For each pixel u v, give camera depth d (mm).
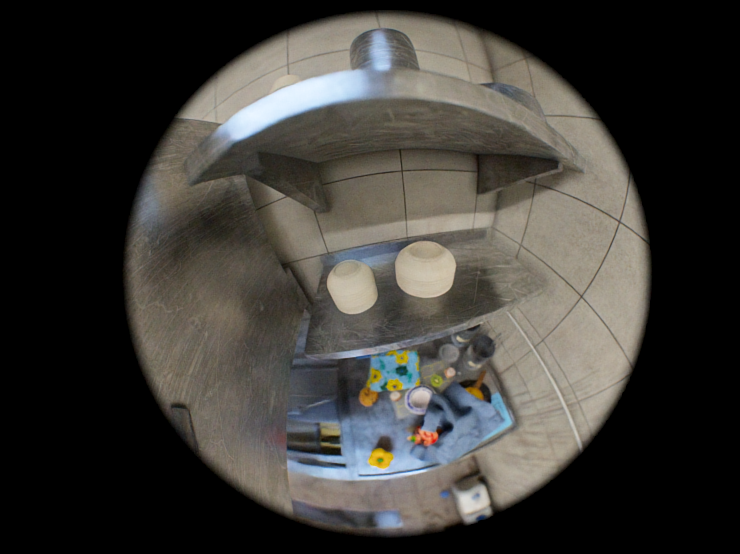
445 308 282
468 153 316
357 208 381
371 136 160
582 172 86
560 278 231
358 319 288
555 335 241
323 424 509
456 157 323
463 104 61
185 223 79
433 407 399
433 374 583
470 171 351
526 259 349
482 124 92
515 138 102
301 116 59
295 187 175
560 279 232
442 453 259
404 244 464
